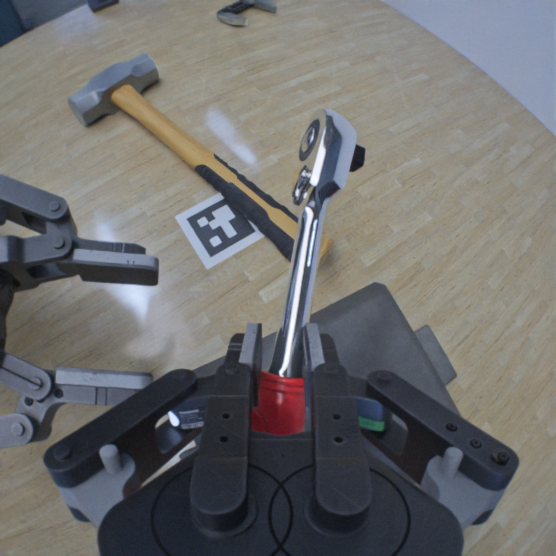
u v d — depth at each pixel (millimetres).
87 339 299
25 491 230
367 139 420
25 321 300
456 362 307
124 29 521
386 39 535
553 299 340
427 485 78
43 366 283
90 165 384
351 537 57
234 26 525
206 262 339
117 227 350
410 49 527
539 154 442
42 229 147
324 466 68
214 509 57
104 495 70
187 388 108
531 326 325
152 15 543
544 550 217
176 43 498
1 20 1564
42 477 239
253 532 59
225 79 458
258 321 317
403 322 287
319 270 342
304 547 55
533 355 311
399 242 360
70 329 301
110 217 355
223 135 410
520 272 353
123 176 379
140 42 500
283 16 547
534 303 337
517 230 377
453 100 473
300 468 77
